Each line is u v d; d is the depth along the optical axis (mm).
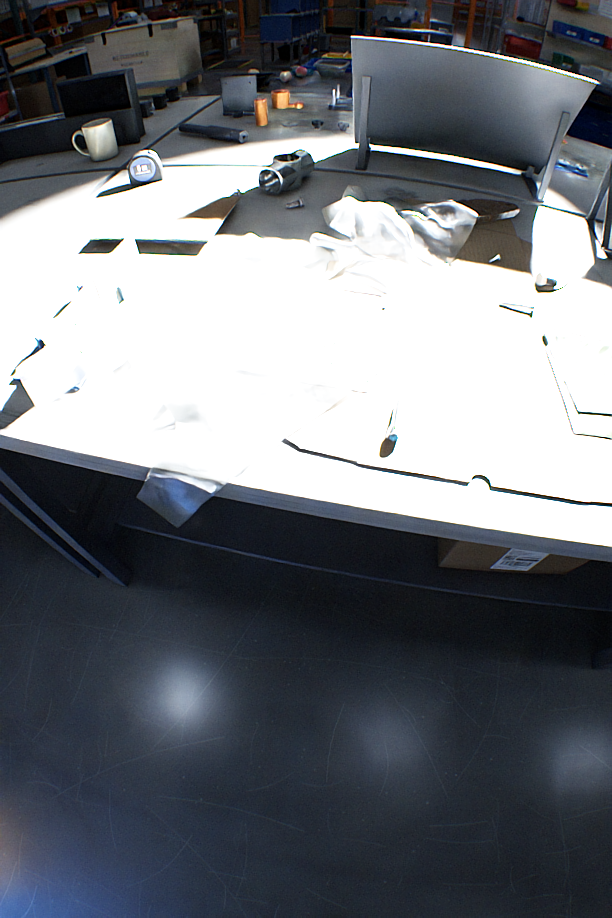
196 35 2235
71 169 931
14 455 684
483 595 979
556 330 528
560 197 794
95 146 903
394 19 4286
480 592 978
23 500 765
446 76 628
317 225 678
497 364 487
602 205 793
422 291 566
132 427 449
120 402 469
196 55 2329
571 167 909
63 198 818
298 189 765
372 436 432
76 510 1126
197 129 978
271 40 4527
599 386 462
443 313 539
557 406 450
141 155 767
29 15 3008
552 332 511
